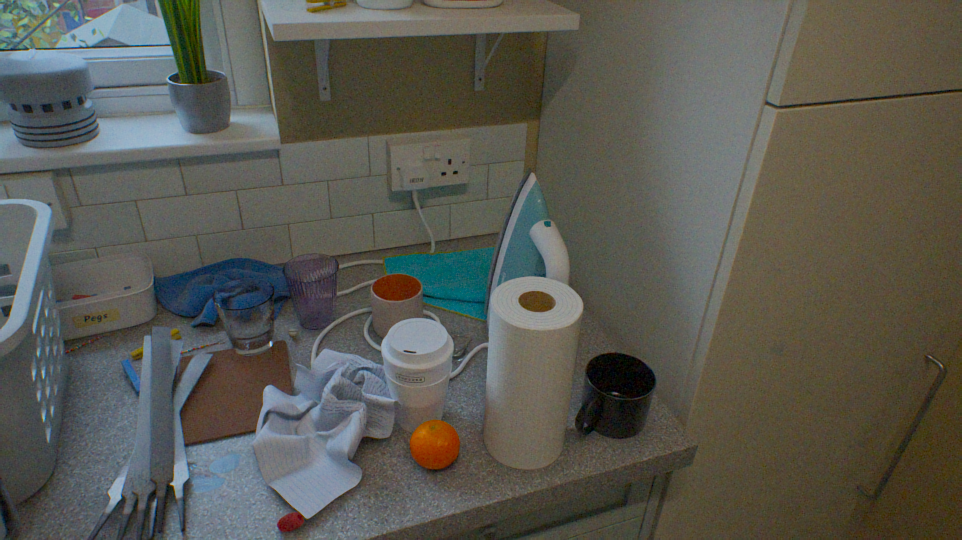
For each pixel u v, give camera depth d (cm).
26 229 85.9
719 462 100.2
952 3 68.2
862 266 86.8
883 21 66.2
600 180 103.6
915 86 72.7
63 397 86.5
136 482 73.4
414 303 97.8
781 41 65.8
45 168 94.9
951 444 116.0
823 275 84.8
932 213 86.1
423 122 114.8
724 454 99.5
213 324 101.1
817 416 103.5
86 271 104.8
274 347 97.8
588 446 84.1
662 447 84.5
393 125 113.2
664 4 81.8
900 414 113.1
